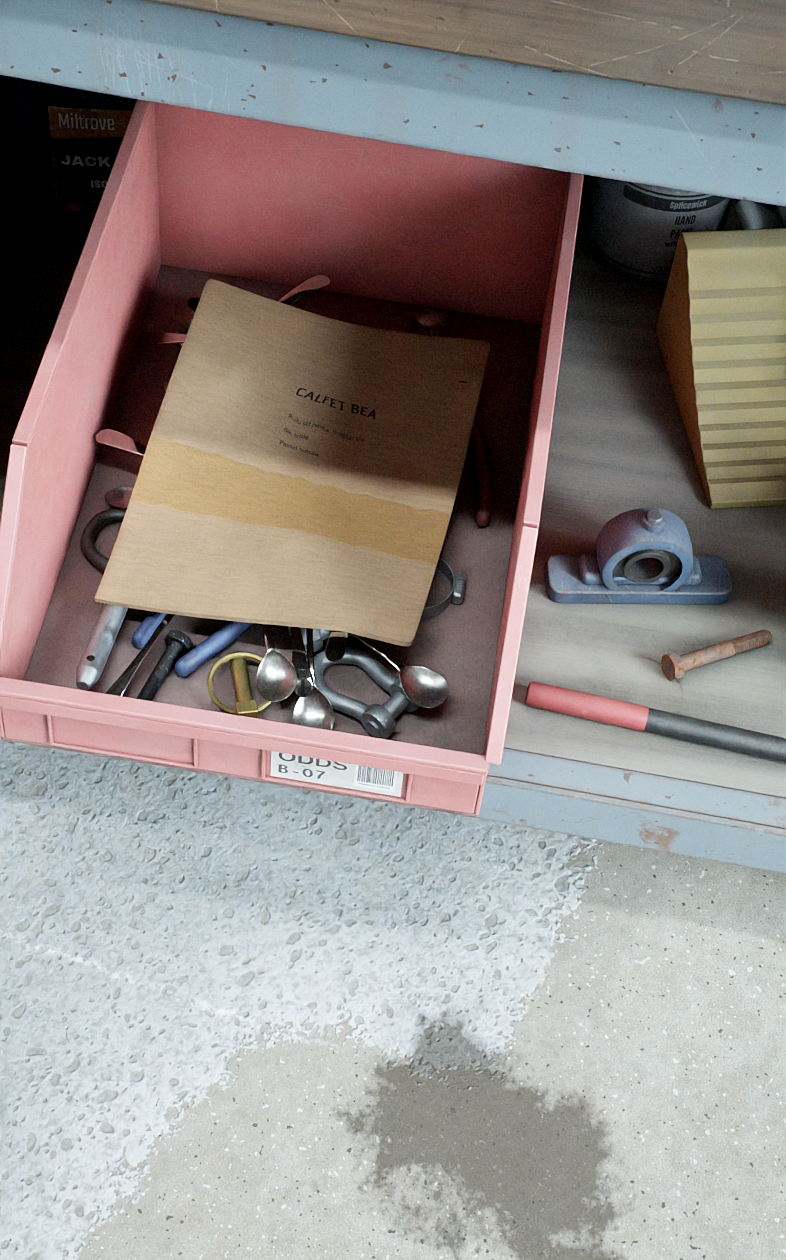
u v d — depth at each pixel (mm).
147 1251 1312
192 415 1304
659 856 1541
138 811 1529
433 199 1397
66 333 1199
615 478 1495
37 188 1654
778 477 1492
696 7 816
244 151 1388
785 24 816
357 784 1184
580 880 1521
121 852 1504
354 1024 1428
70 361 1220
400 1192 1351
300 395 1336
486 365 1355
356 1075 1403
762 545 1463
